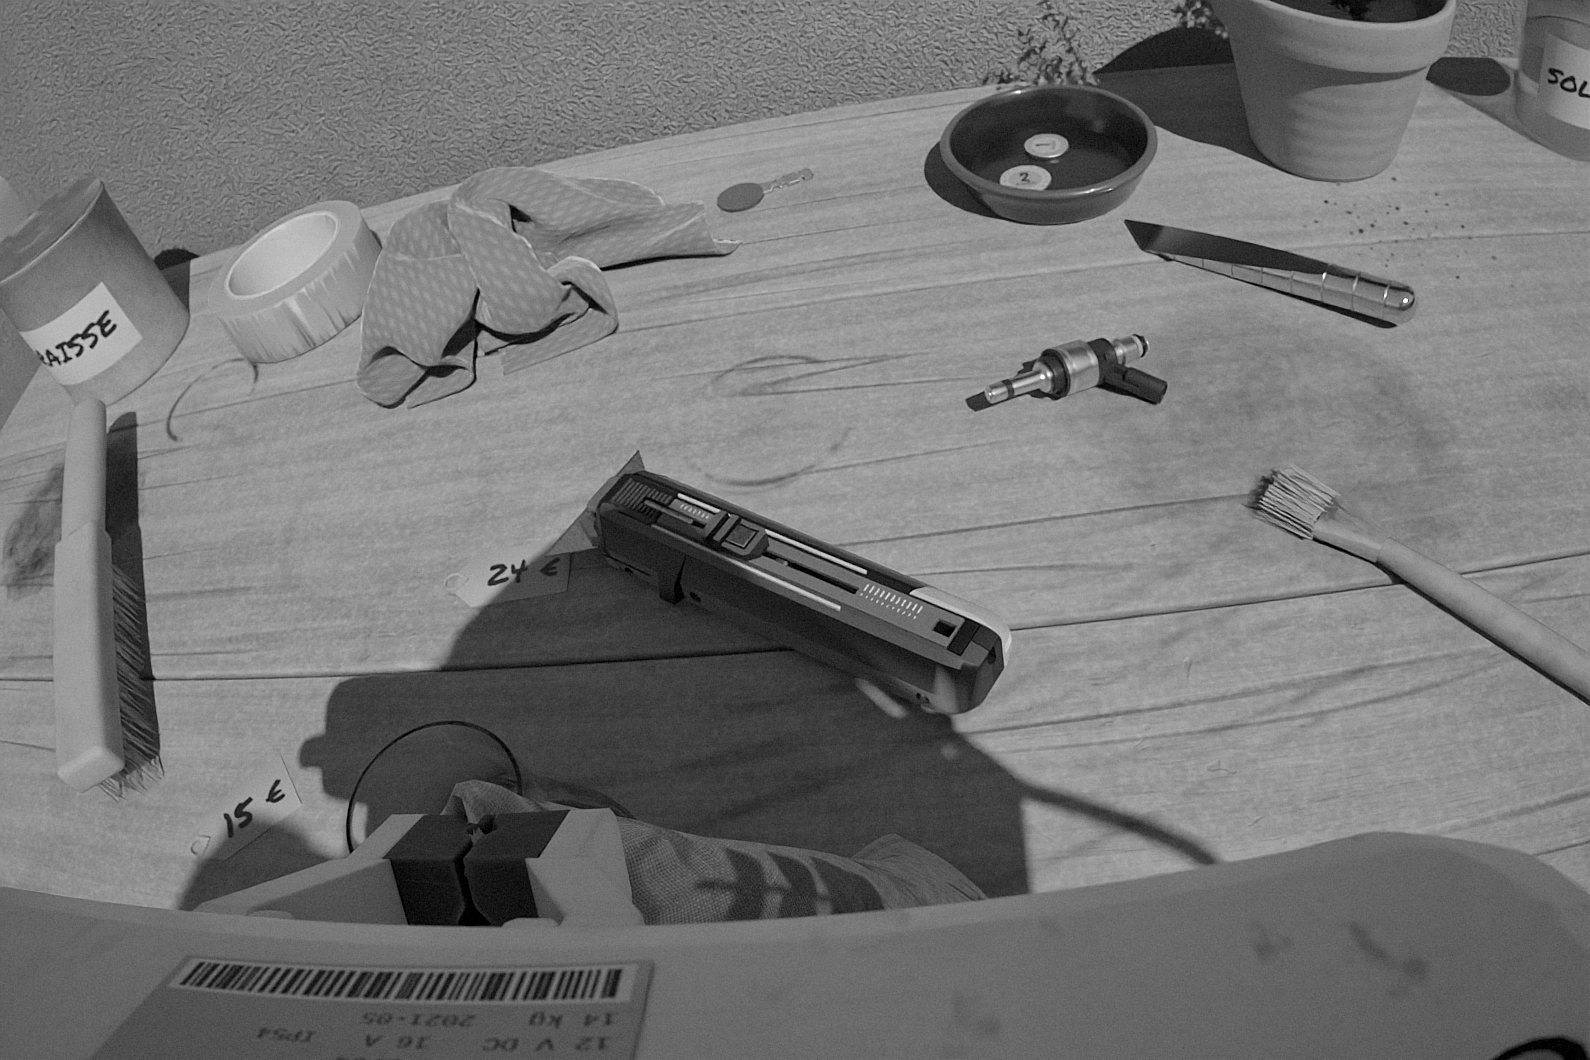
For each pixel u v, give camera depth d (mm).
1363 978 54
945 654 318
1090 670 332
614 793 343
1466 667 294
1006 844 301
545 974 70
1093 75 570
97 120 641
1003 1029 58
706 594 369
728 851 168
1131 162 495
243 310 543
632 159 615
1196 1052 52
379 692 393
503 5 590
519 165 684
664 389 469
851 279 490
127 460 549
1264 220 455
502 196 514
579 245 533
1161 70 560
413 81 632
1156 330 424
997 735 326
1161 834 291
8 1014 60
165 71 614
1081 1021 58
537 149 674
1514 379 362
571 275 483
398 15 593
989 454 402
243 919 82
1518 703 280
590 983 69
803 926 76
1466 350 377
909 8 585
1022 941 68
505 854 115
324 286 549
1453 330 386
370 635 414
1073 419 403
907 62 614
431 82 633
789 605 348
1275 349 402
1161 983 60
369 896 111
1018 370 427
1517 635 284
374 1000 67
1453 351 379
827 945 72
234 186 695
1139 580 350
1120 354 405
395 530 451
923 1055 57
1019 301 454
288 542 464
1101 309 440
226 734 396
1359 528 328
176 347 617
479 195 517
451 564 429
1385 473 351
